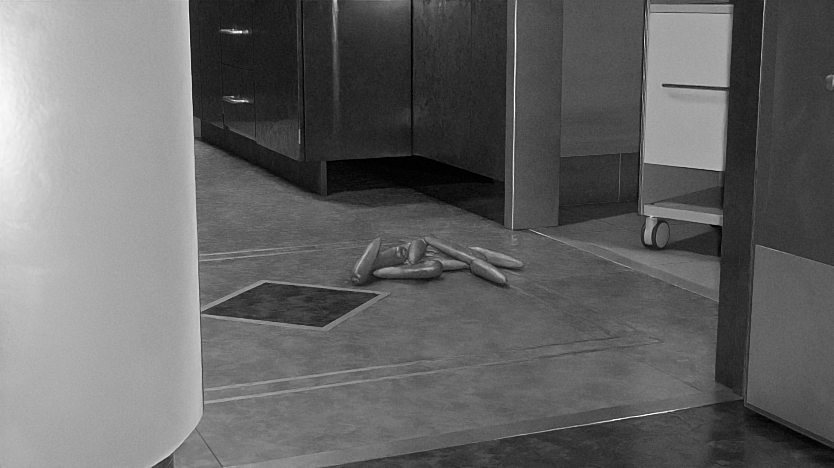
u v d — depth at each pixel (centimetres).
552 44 323.1
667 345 223.8
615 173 370.2
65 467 65.5
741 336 194.1
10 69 60.5
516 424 183.3
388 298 257.7
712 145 286.7
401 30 383.0
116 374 66.7
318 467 167.3
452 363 213.3
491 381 203.6
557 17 322.2
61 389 64.6
